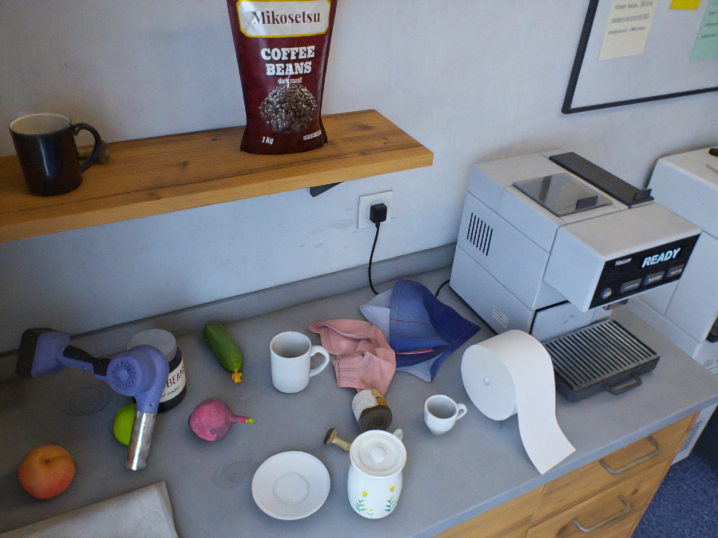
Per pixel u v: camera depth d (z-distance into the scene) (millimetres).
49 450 963
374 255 1467
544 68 1393
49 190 864
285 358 1133
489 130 1419
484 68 1315
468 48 1268
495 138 1442
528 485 1063
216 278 1290
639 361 1256
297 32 928
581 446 1126
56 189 867
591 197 1156
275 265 1344
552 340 1294
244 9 895
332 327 1320
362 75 1188
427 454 1091
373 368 1210
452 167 1429
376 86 1216
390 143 1098
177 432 1098
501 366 1089
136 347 1020
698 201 1641
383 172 1047
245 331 1331
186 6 975
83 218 847
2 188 883
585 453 1113
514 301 1272
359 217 1367
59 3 894
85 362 1022
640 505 1514
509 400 1095
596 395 1235
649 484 1456
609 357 1311
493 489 1039
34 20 891
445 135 1366
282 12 909
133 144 1031
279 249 1325
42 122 880
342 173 1008
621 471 1203
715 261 1635
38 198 866
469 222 1354
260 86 954
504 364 1080
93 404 1139
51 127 886
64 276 1129
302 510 969
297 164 1005
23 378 1181
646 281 1131
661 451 1250
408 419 1154
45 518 948
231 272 1300
